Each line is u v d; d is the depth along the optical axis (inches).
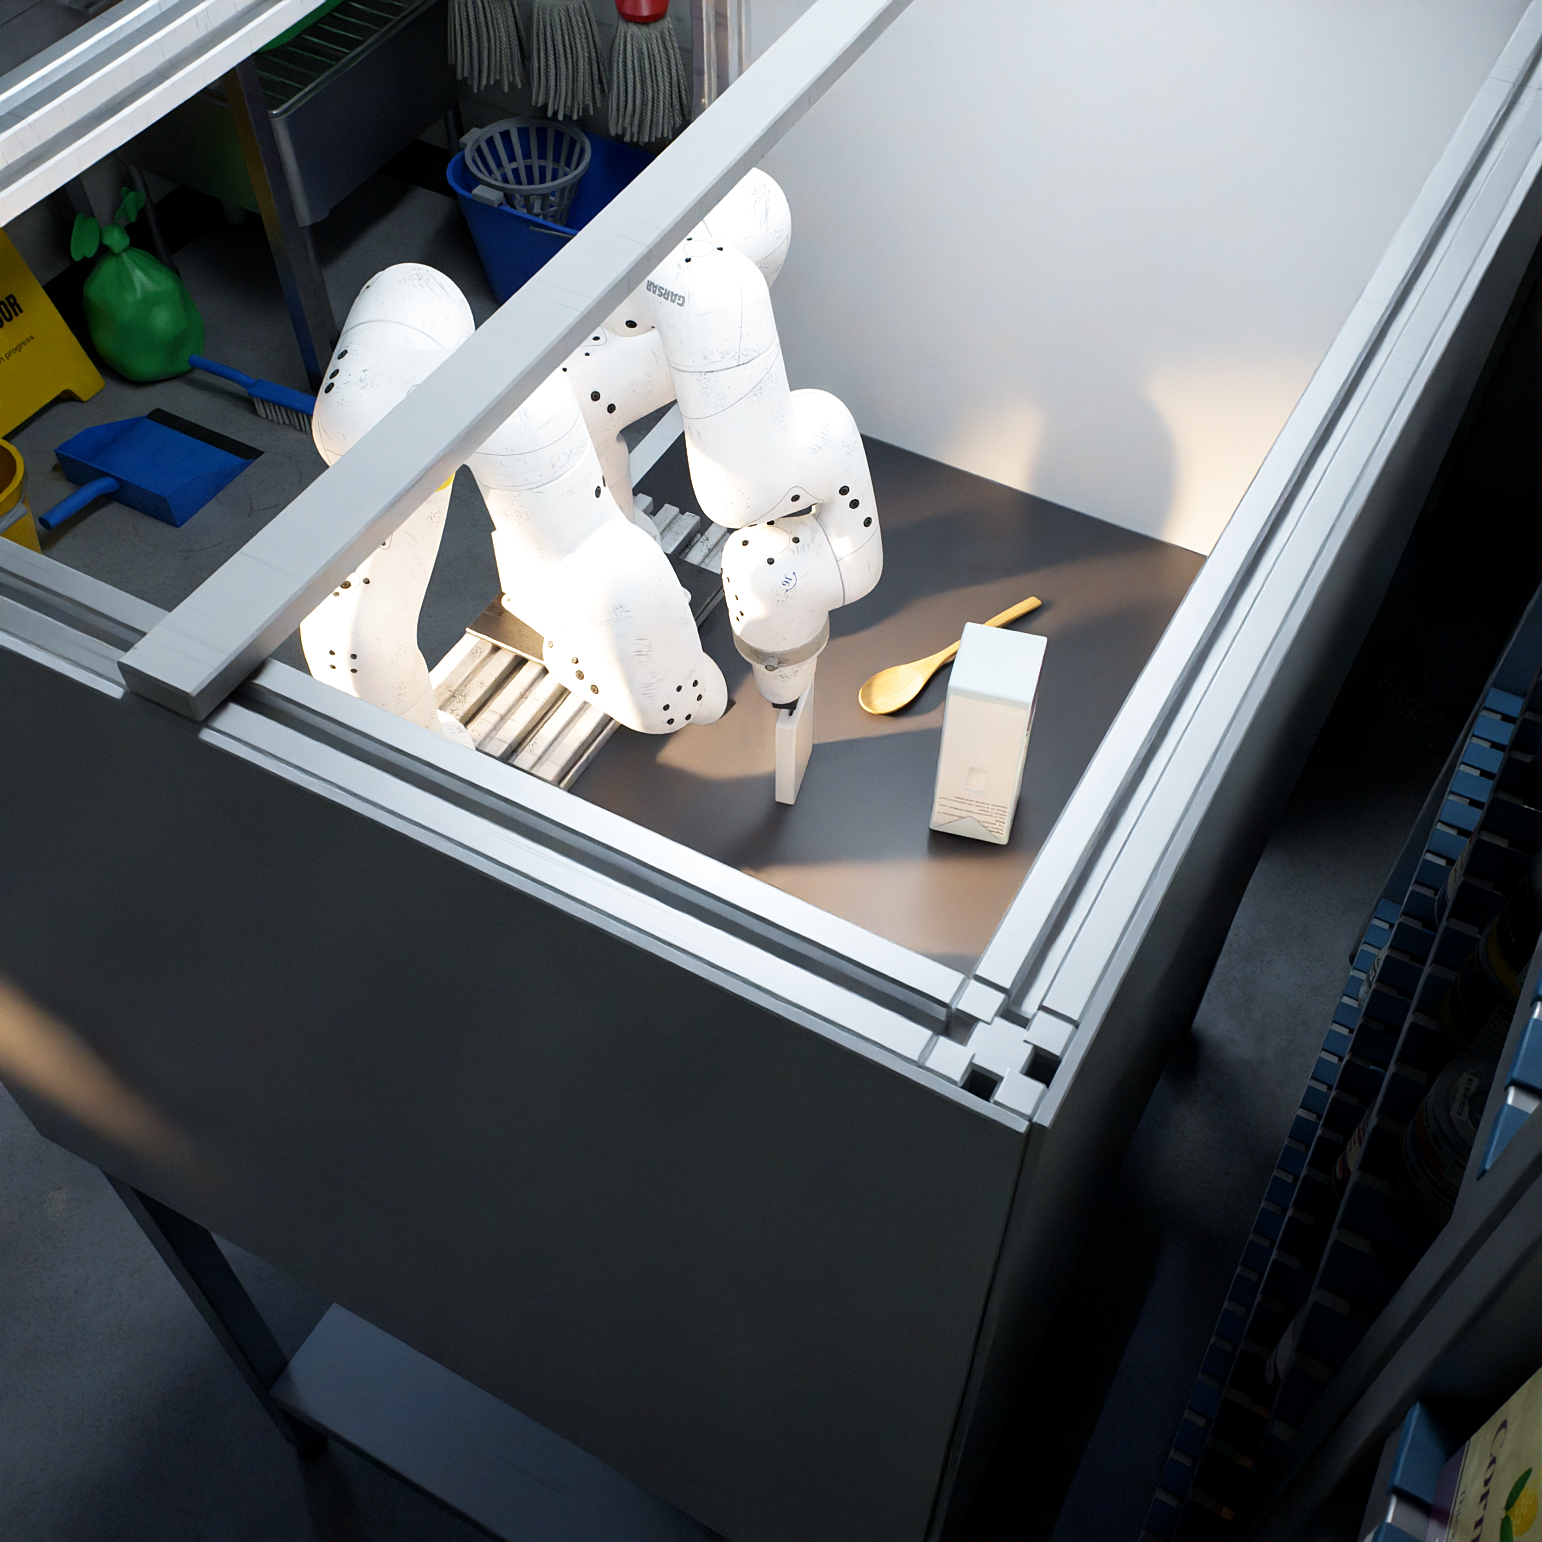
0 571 27.37
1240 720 25.52
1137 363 61.94
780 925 23.19
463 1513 65.49
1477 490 108.63
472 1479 66.09
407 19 115.65
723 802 59.00
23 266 112.36
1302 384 59.27
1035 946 23.06
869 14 36.93
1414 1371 23.62
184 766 26.20
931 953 55.18
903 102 59.25
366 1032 30.85
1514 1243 20.67
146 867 30.28
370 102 115.60
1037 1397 76.92
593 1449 44.91
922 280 64.08
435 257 129.84
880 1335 28.66
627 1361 37.54
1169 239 57.87
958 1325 26.64
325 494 27.59
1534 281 97.20
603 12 115.66
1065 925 23.64
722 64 59.95
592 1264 33.94
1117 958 22.89
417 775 25.24
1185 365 61.01
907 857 57.56
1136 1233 81.66
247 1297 63.39
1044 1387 77.19
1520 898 40.36
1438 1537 21.55
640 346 54.44
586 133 122.28
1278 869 94.90
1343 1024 81.21
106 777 28.10
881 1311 27.88
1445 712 102.09
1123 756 25.08
